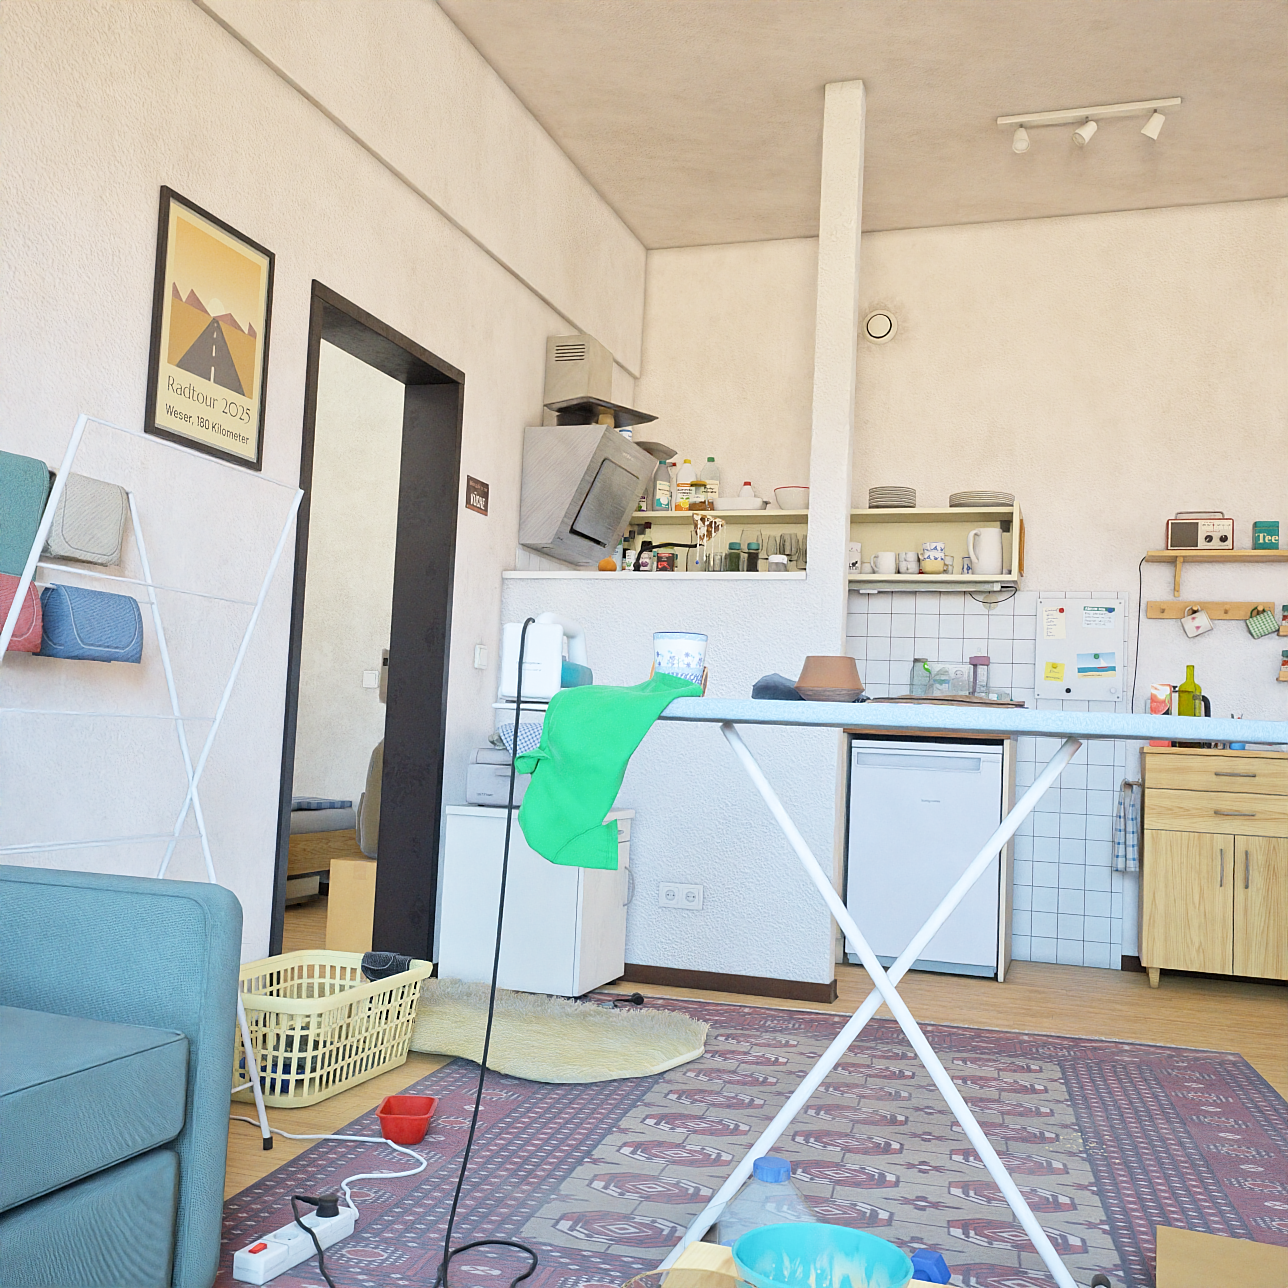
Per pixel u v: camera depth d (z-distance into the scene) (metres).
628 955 4.463
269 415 3.357
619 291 5.727
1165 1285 1.765
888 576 5.259
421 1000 3.801
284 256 3.406
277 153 3.369
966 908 4.815
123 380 2.851
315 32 3.468
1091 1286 2.019
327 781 6.381
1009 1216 2.343
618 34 4.228
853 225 4.412
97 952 1.760
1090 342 5.412
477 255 4.468
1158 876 4.792
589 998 4.101
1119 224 5.413
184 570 3.055
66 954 1.775
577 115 4.787
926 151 4.949
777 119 4.748
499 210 4.556
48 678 2.665
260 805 3.358
